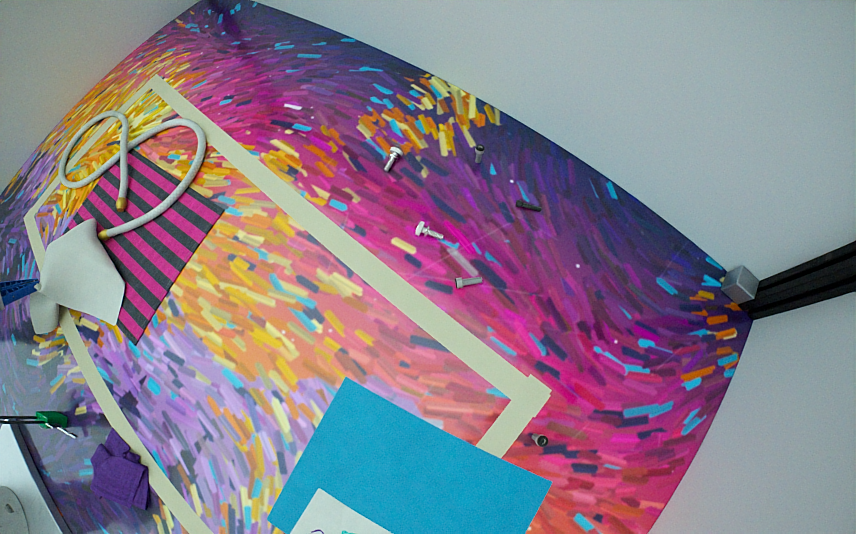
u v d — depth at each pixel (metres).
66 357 0.399
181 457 0.358
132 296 0.428
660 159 0.378
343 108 0.524
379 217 0.458
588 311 0.410
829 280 0.255
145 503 0.329
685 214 0.412
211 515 0.335
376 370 0.395
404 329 0.409
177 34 0.650
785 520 0.175
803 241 0.288
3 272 0.454
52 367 0.393
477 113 0.513
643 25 0.264
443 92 0.530
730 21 0.201
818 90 0.180
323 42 0.588
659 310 0.407
